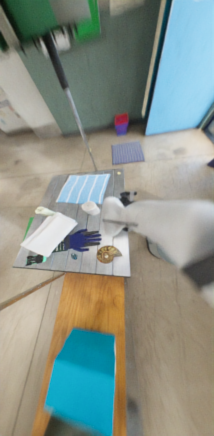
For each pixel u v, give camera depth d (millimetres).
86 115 2097
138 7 1120
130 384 169
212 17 911
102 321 620
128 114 2064
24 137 3079
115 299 661
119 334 581
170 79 1263
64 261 394
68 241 410
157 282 830
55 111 2044
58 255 410
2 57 1553
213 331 658
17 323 860
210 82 1279
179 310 731
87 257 386
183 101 1456
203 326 675
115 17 1173
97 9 1089
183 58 1117
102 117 2125
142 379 616
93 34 1221
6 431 610
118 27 1227
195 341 651
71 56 1428
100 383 396
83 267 371
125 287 527
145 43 1322
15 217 1480
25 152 2532
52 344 609
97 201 505
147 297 795
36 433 473
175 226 68
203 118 1641
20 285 1005
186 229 65
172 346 657
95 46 1351
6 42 322
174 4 865
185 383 584
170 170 1400
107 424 352
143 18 1175
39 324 831
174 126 1772
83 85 1693
